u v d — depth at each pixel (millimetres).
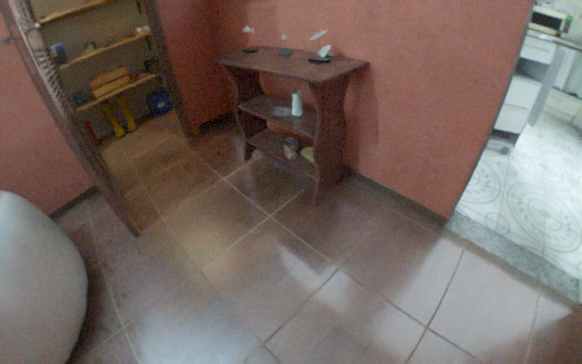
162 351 695
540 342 562
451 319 724
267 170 1465
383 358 664
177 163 1588
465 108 728
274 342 739
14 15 388
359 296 852
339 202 1234
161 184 1427
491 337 636
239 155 1603
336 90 925
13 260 483
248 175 1440
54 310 573
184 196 1332
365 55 909
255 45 1341
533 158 1398
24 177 977
